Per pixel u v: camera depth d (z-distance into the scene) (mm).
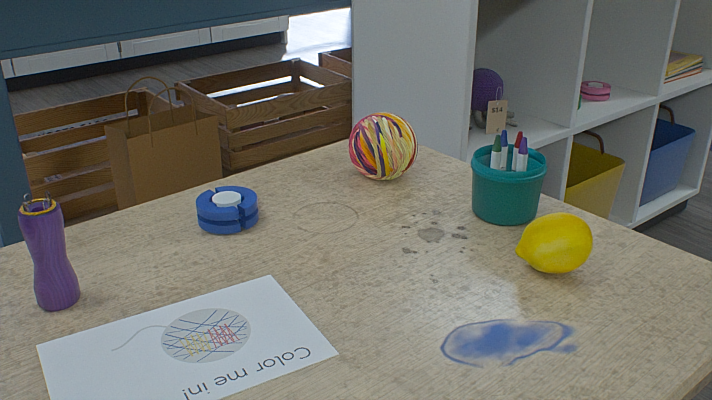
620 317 620
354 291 657
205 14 1227
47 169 1475
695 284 667
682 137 1867
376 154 841
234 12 1261
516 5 1415
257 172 902
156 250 726
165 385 540
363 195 841
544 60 1398
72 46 1105
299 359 567
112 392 533
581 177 1761
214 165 1475
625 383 543
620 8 1588
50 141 1752
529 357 571
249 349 579
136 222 781
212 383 542
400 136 849
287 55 3421
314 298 647
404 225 773
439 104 1214
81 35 1107
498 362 565
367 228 767
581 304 638
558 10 1340
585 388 538
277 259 709
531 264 672
